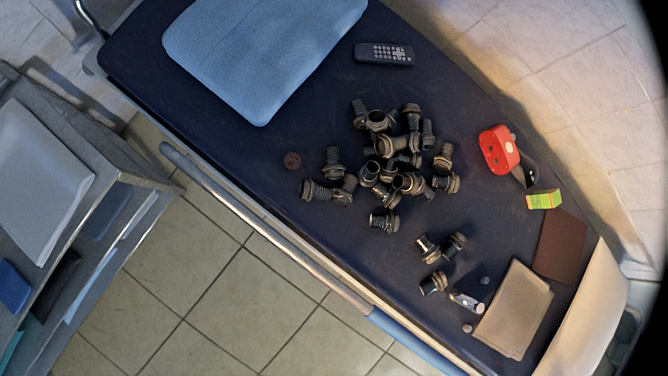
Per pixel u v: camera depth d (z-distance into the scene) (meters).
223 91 0.746
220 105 0.821
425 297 0.791
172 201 1.598
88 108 1.228
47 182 0.733
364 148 0.791
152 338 1.537
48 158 0.720
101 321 1.537
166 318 1.548
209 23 0.750
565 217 0.808
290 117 0.821
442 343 0.835
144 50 0.832
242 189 0.863
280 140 0.816
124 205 1.097
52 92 0.975
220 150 0.812
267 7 0.755
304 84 0.830
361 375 1.537
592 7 0.453
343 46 0.843
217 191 0.582
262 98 0.738
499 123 0.836
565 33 0.570
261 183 0.809
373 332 1.559
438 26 0.918
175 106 0.818
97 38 1.001
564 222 0.807
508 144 0.727
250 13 0.754
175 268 1.571
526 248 0.805
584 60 0.572
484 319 0.774
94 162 0.748
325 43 0.757
